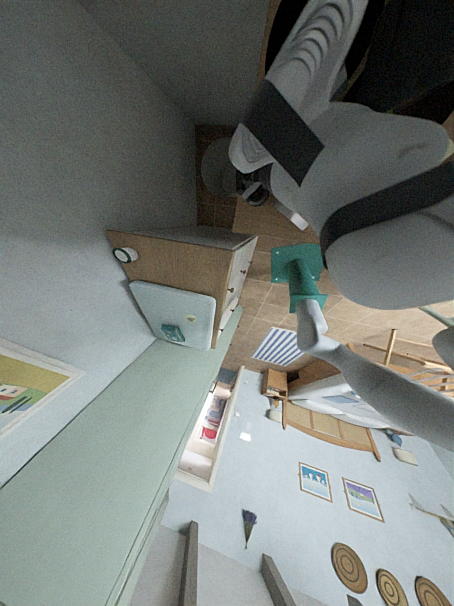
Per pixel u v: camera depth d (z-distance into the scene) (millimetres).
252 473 1924
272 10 228
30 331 442
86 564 431
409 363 1726
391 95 197
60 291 473
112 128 439
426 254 57
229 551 1468
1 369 409
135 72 439
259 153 116
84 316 576
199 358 1059
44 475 557
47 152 347
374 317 1368
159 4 298
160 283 652
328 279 1206
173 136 636
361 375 254
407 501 1860
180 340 871
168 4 296
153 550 1250
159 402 800
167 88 513
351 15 72
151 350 1074
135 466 600
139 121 497
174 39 358
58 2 291
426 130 70
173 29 338
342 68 123
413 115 260
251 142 108
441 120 238
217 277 537
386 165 77
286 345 2137
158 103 530
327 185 93
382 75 193
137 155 531
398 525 1701
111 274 613
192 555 1189
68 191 404
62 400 626
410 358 1194
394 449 2195
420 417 177
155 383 882
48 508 501
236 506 1696
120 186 519
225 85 471
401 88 191
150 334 1073
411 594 1384
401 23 167
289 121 93
